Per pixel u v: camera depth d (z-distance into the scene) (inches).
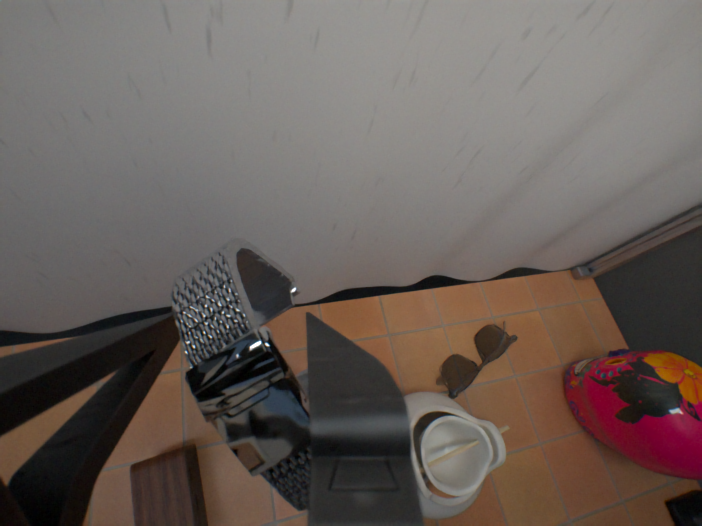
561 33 7.01
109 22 5.31
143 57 5.83
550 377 19.83
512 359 19.82
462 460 12.59
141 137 7.43
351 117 7.56
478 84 7.85
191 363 5.00
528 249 18.03
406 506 2.34
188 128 7.25
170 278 14.34
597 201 14.24
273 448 4.82
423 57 6.68
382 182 10.36
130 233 10.81
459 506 11.93
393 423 2.66
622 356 17.42
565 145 10.87
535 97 8.49
